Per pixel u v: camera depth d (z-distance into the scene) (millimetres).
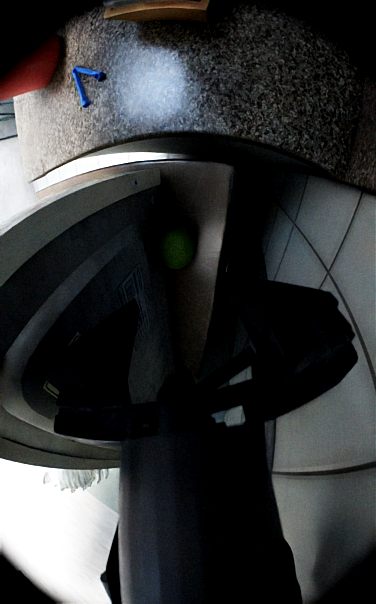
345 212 90
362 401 54
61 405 59
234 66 53
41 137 106
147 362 221
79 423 64
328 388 51
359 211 71
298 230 202
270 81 53
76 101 80
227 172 140
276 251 309
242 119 84
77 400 61
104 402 71
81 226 78
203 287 252
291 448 112
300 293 55
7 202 797
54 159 133
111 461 151
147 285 178
